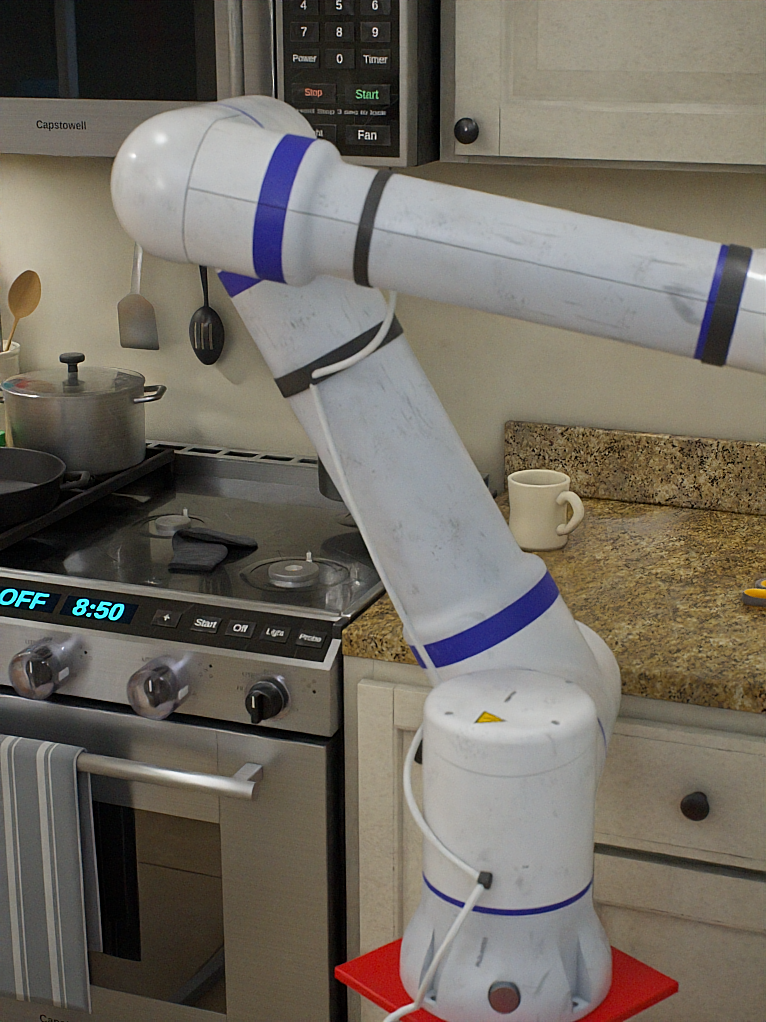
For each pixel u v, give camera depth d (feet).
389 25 6.761
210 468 8.821
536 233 4.737
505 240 4.740
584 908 5.219
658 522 7.989
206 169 4.829
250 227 4.828
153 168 4.845
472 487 5.534
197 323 8.798
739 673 6.249
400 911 6.901
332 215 4.818
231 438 9.065
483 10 6.879
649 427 8.225
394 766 6.713
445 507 5.465
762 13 6.504
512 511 7.613
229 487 8.644
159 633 6.958
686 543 7.690
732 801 6.230
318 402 5.373
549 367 8.325
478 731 4.960
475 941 5.134
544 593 5.569
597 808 6.435
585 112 6.843
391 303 5.158
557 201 8.090
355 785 6.876
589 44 6.768
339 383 5.389
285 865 6.943
